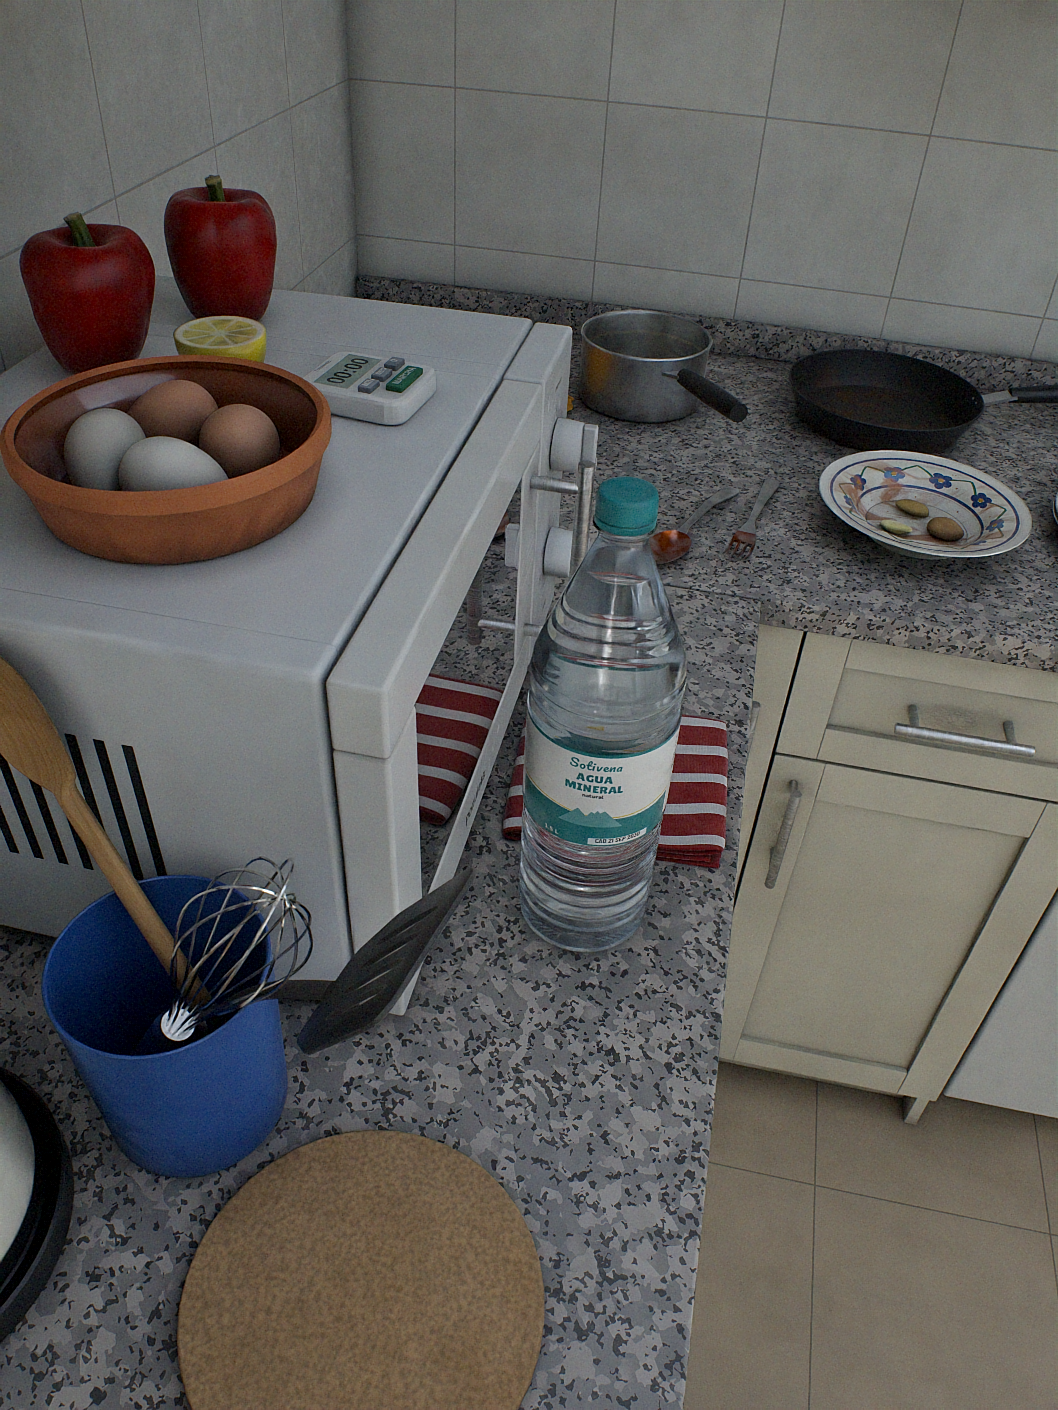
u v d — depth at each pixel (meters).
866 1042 1.452
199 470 0.533
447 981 0.673
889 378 1.400
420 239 1.488
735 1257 1.415
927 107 1.254
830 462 1.243
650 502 0.517
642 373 1.253
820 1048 1.483
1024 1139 1.560
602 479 1.185
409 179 1.439
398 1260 0.532
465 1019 0.653
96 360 0.687
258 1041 0.530
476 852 0.757
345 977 0.448
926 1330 1.351
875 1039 1.444
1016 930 1.245
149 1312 0.516
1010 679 1.033
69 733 0.537
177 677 0.494
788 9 1.222
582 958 0.692
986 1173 1.518
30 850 0.610
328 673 0.487
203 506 0.507
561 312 1.493
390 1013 0.636
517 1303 0.518
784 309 1.441
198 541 0.526
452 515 0.590
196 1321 0.505
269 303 0.820
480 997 0.665
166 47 0.954
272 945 0.617
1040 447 1.303
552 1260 0.545
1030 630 0.999
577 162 1.380
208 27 1.017
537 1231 0.556
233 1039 0.506
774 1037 1.489
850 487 1.135
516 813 0.773
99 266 0.653
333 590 0.526
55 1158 0.552
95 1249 0.537
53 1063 0.616
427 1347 0.501
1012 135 1.252
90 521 0.511
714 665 0.935
